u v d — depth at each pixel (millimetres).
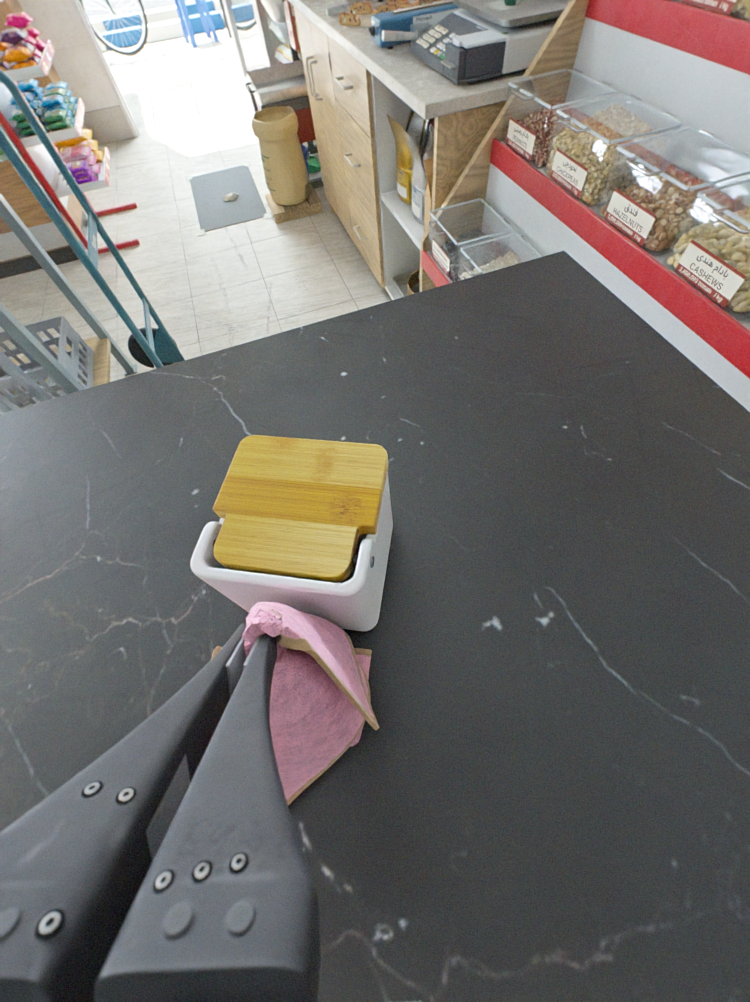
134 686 309
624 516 353
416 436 413
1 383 1370
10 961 62
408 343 486
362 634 317
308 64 1867
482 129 1054
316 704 197
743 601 310
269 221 2513
